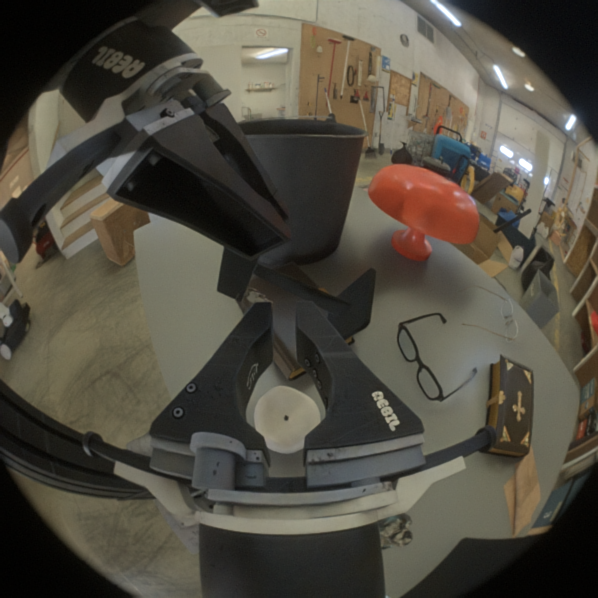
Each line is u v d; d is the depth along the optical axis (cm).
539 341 36.4
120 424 83.4
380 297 43.8
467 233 35.9
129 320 125.8
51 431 8.3
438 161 173.0
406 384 32.5
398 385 32.4
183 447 6.0
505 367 28.6
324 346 10.0
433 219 35.6
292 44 164.1
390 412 7.3
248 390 10.2
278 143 27.9
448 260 53.3
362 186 136.5
